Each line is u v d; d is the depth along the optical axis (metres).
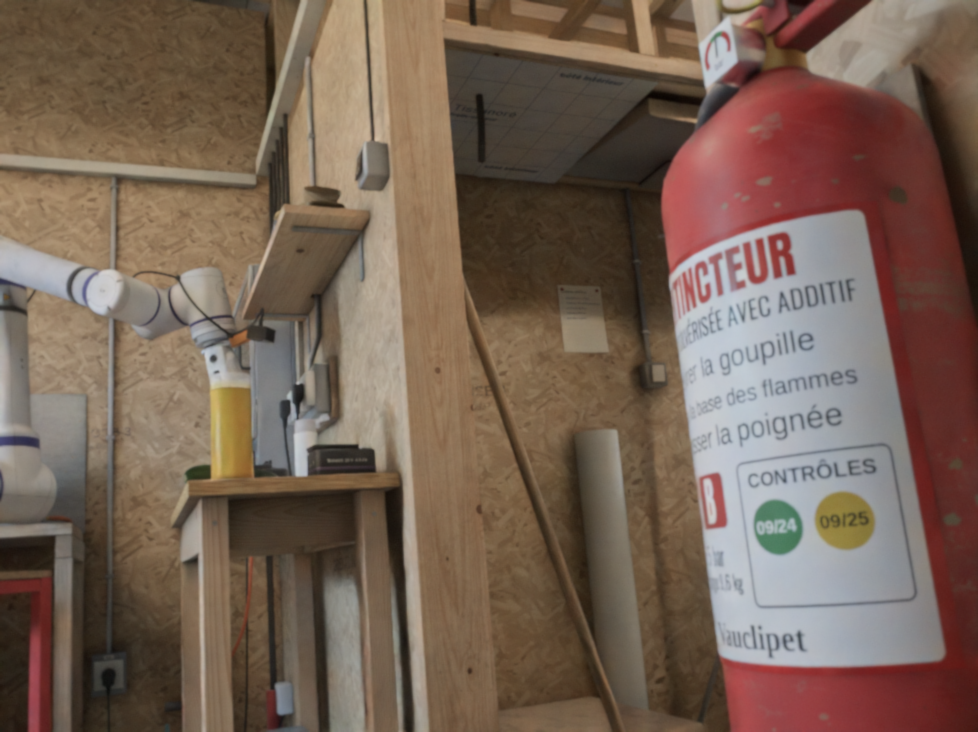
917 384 0.397
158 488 2.844
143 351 2.928
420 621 1.457
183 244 3.064
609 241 2.681
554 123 2.276
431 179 1.660
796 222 0.420
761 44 0.495
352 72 1.962
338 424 2.078
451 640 1.464
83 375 2.838
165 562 2.798
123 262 2.972
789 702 0.396
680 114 2.196
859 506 0.387
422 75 1.708
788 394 0.410
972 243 0.495
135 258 2.990
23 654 2.587
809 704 0.388
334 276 2.129
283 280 2.139
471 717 1.446
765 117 0.439
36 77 3.006
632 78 2.087
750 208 0.434
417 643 1.485
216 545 1.444
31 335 2.806
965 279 0.439
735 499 0.429
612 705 1.694
